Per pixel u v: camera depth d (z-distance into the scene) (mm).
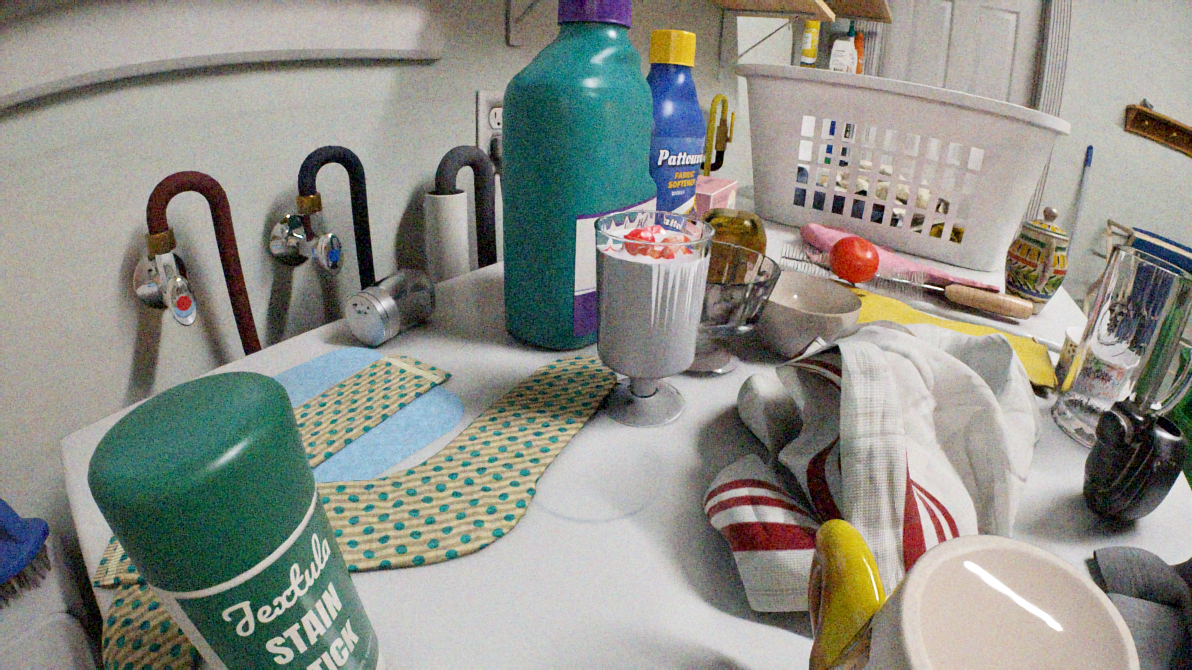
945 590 89
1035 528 230
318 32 400
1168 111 1270
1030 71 1689
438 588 200
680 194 551
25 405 268
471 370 367
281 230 450
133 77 285
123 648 134
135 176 318
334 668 123
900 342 229
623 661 176
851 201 785
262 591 98
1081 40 1422
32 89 207
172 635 148
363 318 379
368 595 192
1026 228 536
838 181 873
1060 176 1698
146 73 288
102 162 289
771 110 786
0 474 246
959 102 602
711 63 1132
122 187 310
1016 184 626
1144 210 1493
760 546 195
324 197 484
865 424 196
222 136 374
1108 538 213
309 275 497
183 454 84
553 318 384
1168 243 1416
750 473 225
